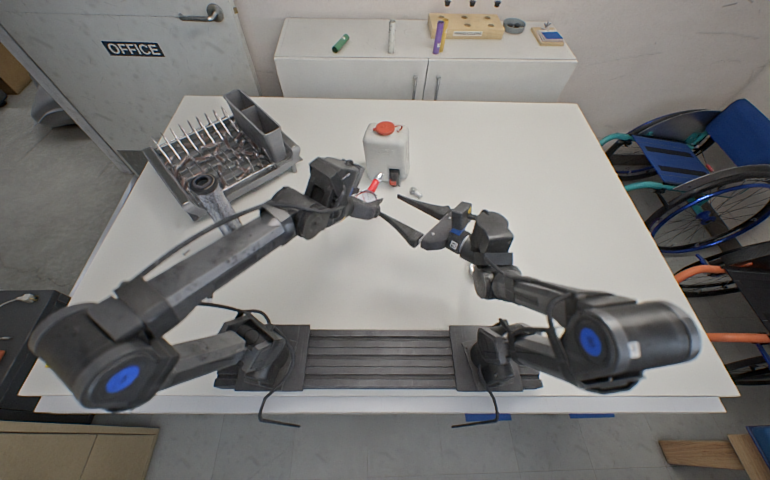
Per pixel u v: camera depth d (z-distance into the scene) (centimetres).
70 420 121.6
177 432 129.9
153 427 130.6
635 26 145.8
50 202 192.4
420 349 69.1
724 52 157.0
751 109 145.5
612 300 32.9
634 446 131.0
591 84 169.6
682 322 28.7
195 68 143.1
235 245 38.4
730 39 151.8
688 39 151.3
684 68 163.4
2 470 74.4
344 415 134.6
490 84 131.0
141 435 119.7
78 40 133.4
